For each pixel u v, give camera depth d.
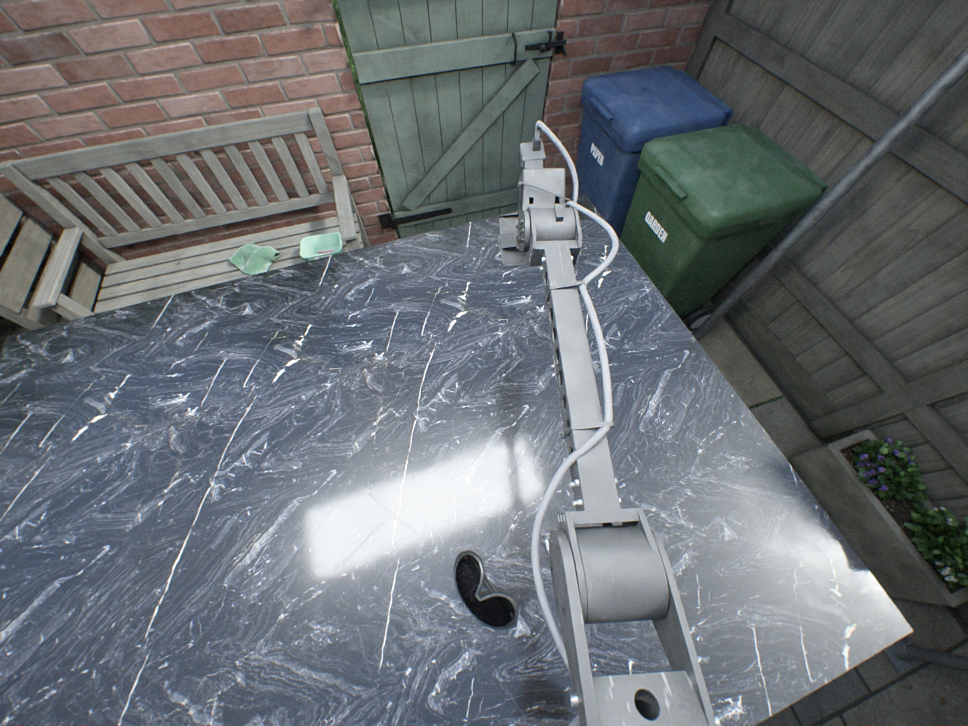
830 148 1.316
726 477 0.742
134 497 0.720
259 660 0.592
